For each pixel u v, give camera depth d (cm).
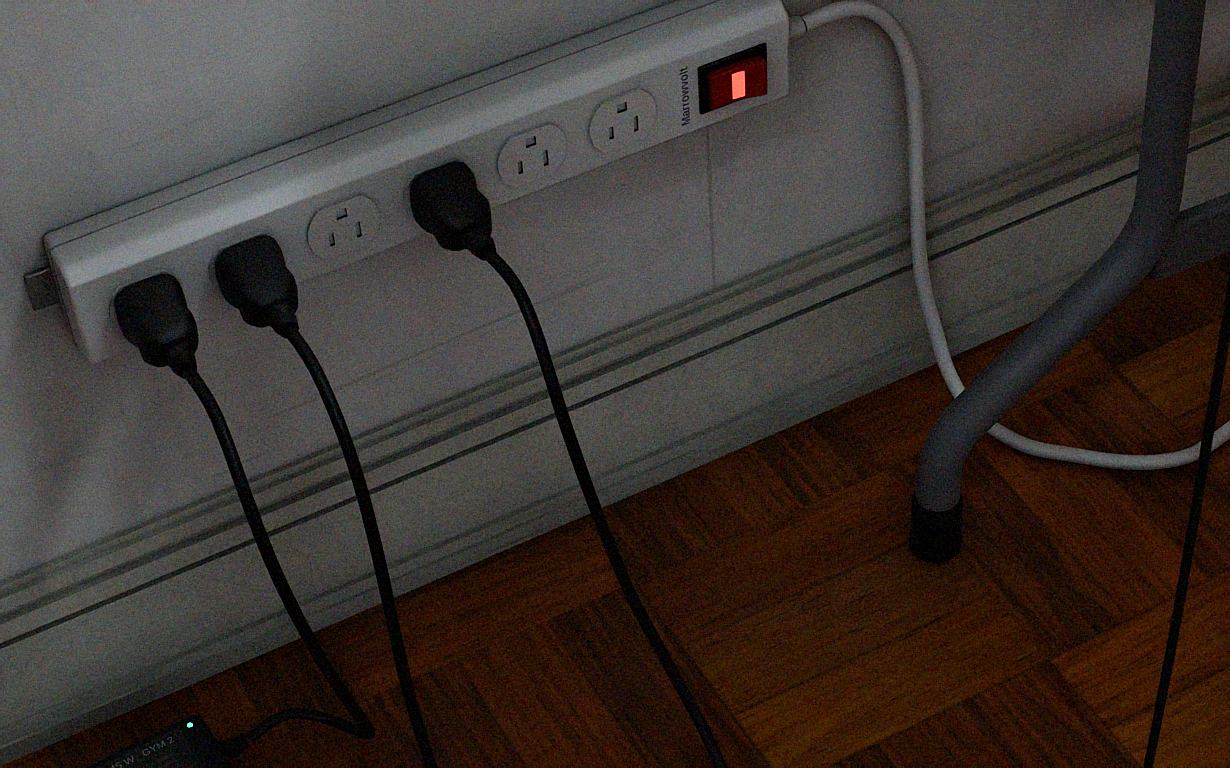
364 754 120.4
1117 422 133.6
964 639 123.4
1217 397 82.4
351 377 118.1
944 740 118.9
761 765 118.5
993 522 128.9
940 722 119.7
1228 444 131.9
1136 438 132.6
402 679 108.4
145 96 102.3
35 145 101.1
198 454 116.3
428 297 117.4
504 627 125.7
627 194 119.6
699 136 119.5
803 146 123.5
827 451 133.3
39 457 111.6
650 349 126.6
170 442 115.0
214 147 105.7
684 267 124.7
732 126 120.2
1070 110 131.8
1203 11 109.9
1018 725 119.3
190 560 119.2
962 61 125.3
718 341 128.2
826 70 121.0
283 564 122.7
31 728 120.7
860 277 130.6
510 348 122.2
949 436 121.7
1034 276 138.0
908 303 134.0
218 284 105.7
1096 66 130.7
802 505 130.6
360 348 117.2
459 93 109.0
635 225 121.2
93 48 99.6
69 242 103.3
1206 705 119.4
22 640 117.1
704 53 111.5
